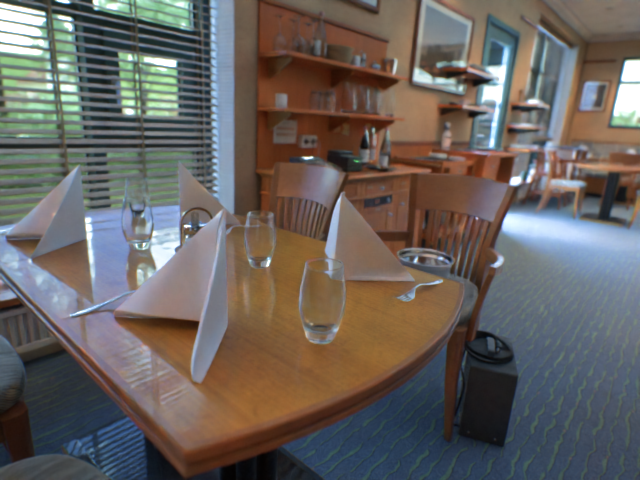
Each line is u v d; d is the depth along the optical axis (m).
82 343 0.651
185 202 1.374
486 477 1.378
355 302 0.860
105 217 1.411
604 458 1.490
